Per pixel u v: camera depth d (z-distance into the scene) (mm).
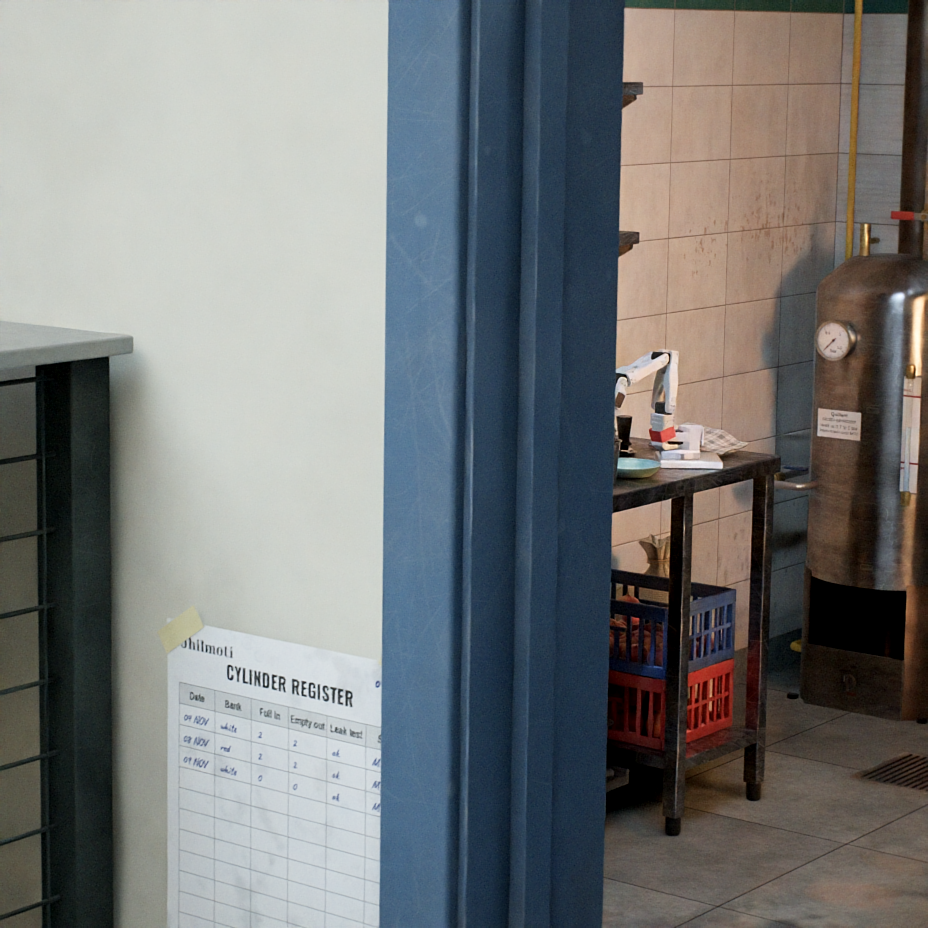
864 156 7385
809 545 7077
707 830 5957
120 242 1661
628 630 5984
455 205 1467
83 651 1671
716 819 6042
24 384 1734
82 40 1661
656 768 6458
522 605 1538
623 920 5344
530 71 1488
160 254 1640
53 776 1692
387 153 1488
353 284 1542
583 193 1553
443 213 1471
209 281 1616
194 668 1654
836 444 6916
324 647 1591
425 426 1495
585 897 1641
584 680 1612
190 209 1619
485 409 1498
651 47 6613
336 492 1570
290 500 1595
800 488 6949
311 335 1568
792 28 7159
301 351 1574
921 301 6758
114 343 1634
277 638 1616
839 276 6917
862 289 6814
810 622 7267
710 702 6545
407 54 1470
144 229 1646
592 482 1595
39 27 1684
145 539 1679
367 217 1529
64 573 1662
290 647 1599
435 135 1466
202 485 1641
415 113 1472
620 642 6107
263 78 1567
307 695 1594
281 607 1610
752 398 7208
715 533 7129
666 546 6500
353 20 1518
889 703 6939
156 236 1640
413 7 1463
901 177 7004
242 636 1624
